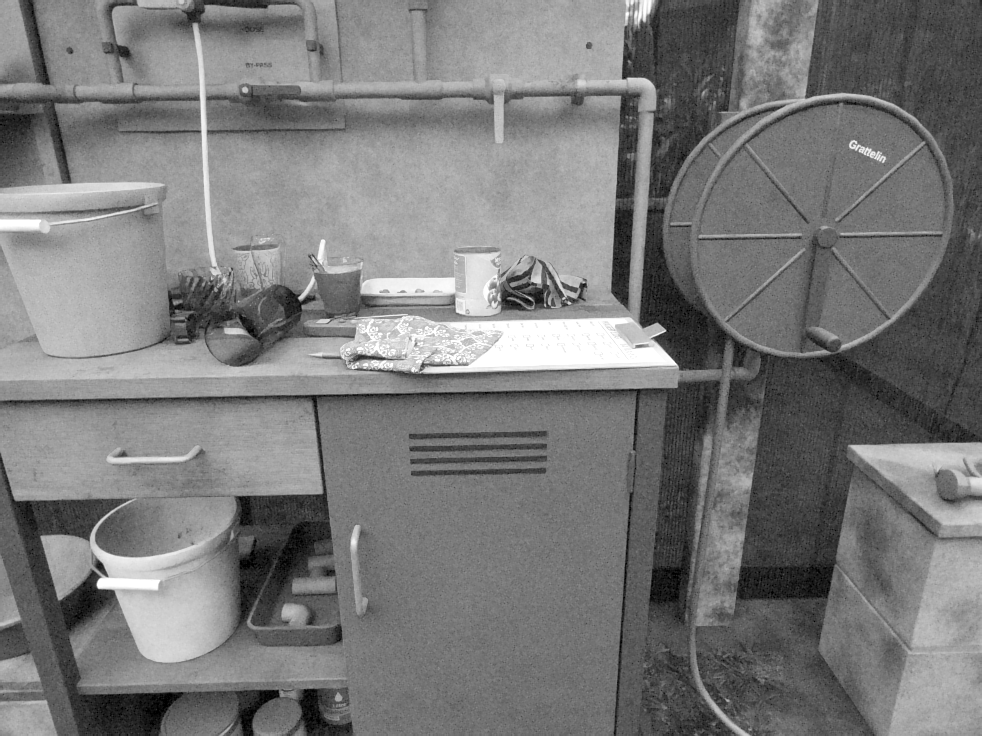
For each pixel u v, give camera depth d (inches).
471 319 40.51
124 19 42.92
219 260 48.57
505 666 38.35
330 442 33.25
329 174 46.69
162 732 45.55
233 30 43.27
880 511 48.87
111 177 46.43
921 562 44.39
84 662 40.76
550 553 35.78
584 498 34.67
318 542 50.31
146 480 33.74
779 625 61.75
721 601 60.71
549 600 36.84
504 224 48.15
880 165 38.85
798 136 38.20
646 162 44.56
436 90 42.65
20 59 42.80
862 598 51.48
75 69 44.06
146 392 31.62
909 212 39.82
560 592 36.67
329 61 44.02
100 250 32.37
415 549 35.51
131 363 33.23
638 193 45.33
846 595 53.72
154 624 39.12
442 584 36.31
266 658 40.89
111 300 33.47
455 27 43.72
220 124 45.20
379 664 38.09
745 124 43.78
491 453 33.66
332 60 44.01
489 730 39.99
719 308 41.59
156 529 44.14
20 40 42.42
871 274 41.06
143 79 44.14
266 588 44.48
